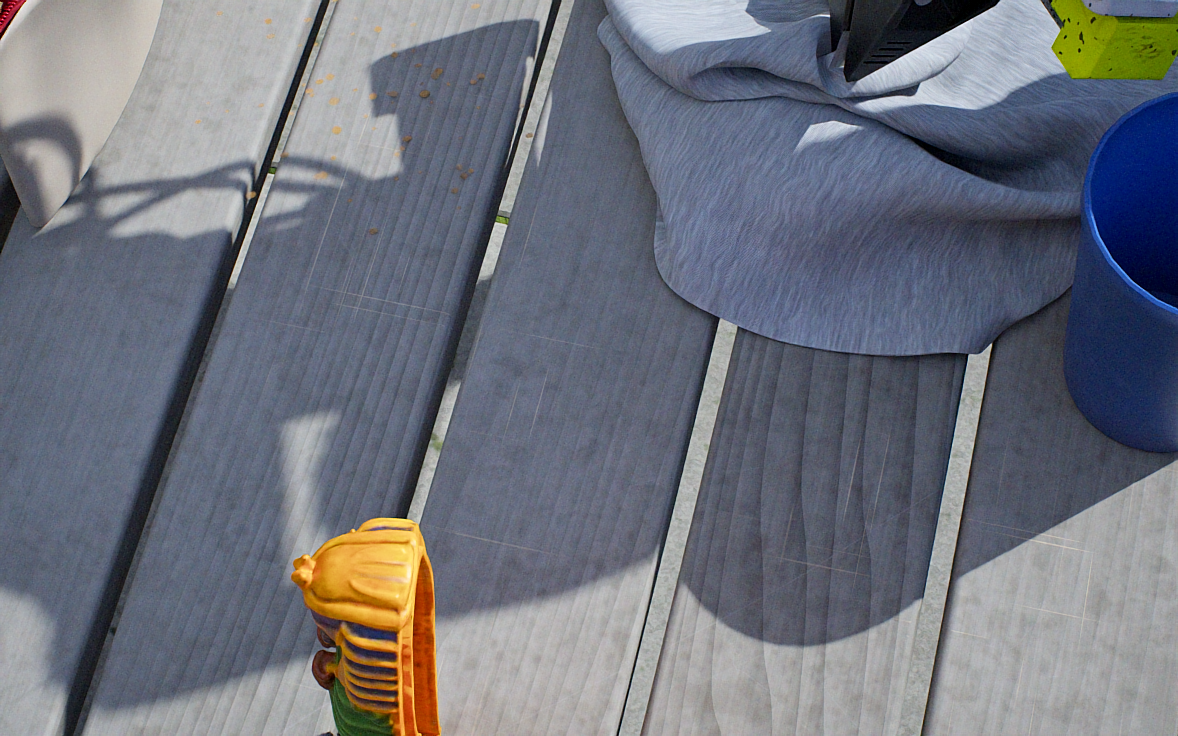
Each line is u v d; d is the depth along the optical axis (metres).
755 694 0.634
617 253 0.700
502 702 0.635
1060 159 0.691
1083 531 0.654
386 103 0.727
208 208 0.711
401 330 0.689
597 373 0.681
